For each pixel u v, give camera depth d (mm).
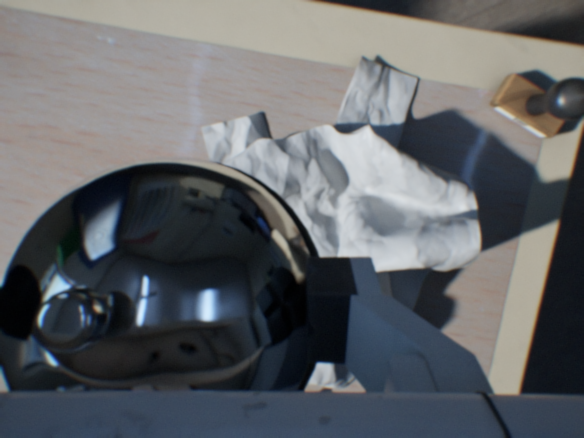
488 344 423
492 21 1268
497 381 430
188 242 90
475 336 421
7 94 370
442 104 387
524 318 421
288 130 385
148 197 94
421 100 386
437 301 414
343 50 377
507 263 412
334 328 87
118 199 94
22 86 370
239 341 89
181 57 372
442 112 388
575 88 316
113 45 368
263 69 376
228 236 93
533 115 372
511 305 419
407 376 64
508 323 421
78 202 97
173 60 372
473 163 396
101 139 379
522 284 416
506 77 378
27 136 376
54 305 73
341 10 372
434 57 381
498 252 410
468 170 397
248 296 91
